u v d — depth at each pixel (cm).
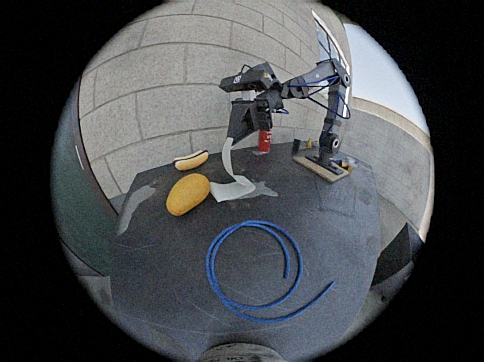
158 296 7.1
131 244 12.2
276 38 31.3
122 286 5.4
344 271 9.4
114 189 29.9
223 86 19.0
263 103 18.9
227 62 32.6
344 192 26.9
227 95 41.6
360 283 6.3
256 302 8.5
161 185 28.3
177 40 16.7
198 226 18.2
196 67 28.3
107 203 27.9
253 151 55.6
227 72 35.5
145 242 13.5
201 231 17.4
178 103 33.0
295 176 34.5
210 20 14.6
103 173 24.2
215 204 23.2
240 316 6.7
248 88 17.2
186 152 44.7
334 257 12.0
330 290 7.8
